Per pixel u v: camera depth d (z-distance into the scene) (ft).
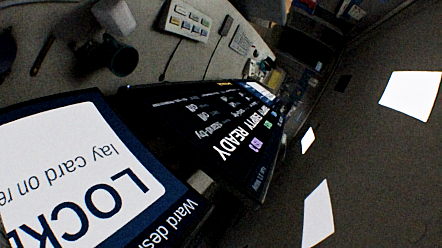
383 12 4.705
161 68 1.908
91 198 0.425
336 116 10.935
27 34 0.450
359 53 10.413
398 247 1.235
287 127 20.885
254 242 10.779
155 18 1.369
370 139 5.222
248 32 3.434
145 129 2.315
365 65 8.468
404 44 3.578
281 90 20.039
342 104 10.704
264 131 1.608
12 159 0.277
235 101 1.972
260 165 1.065
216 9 2.038
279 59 19.086
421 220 0.969
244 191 0.803
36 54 0.597
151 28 1.413
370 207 3.261
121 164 0.605
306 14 13.705
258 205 0.775
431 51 1.569
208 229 22.458
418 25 2.089
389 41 5.204
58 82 0.883
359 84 8.686
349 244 3.071
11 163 0.265
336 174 6.802
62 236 0.264
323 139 11.403
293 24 16.899
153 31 1.459
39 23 0.494
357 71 9.810
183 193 0.654
